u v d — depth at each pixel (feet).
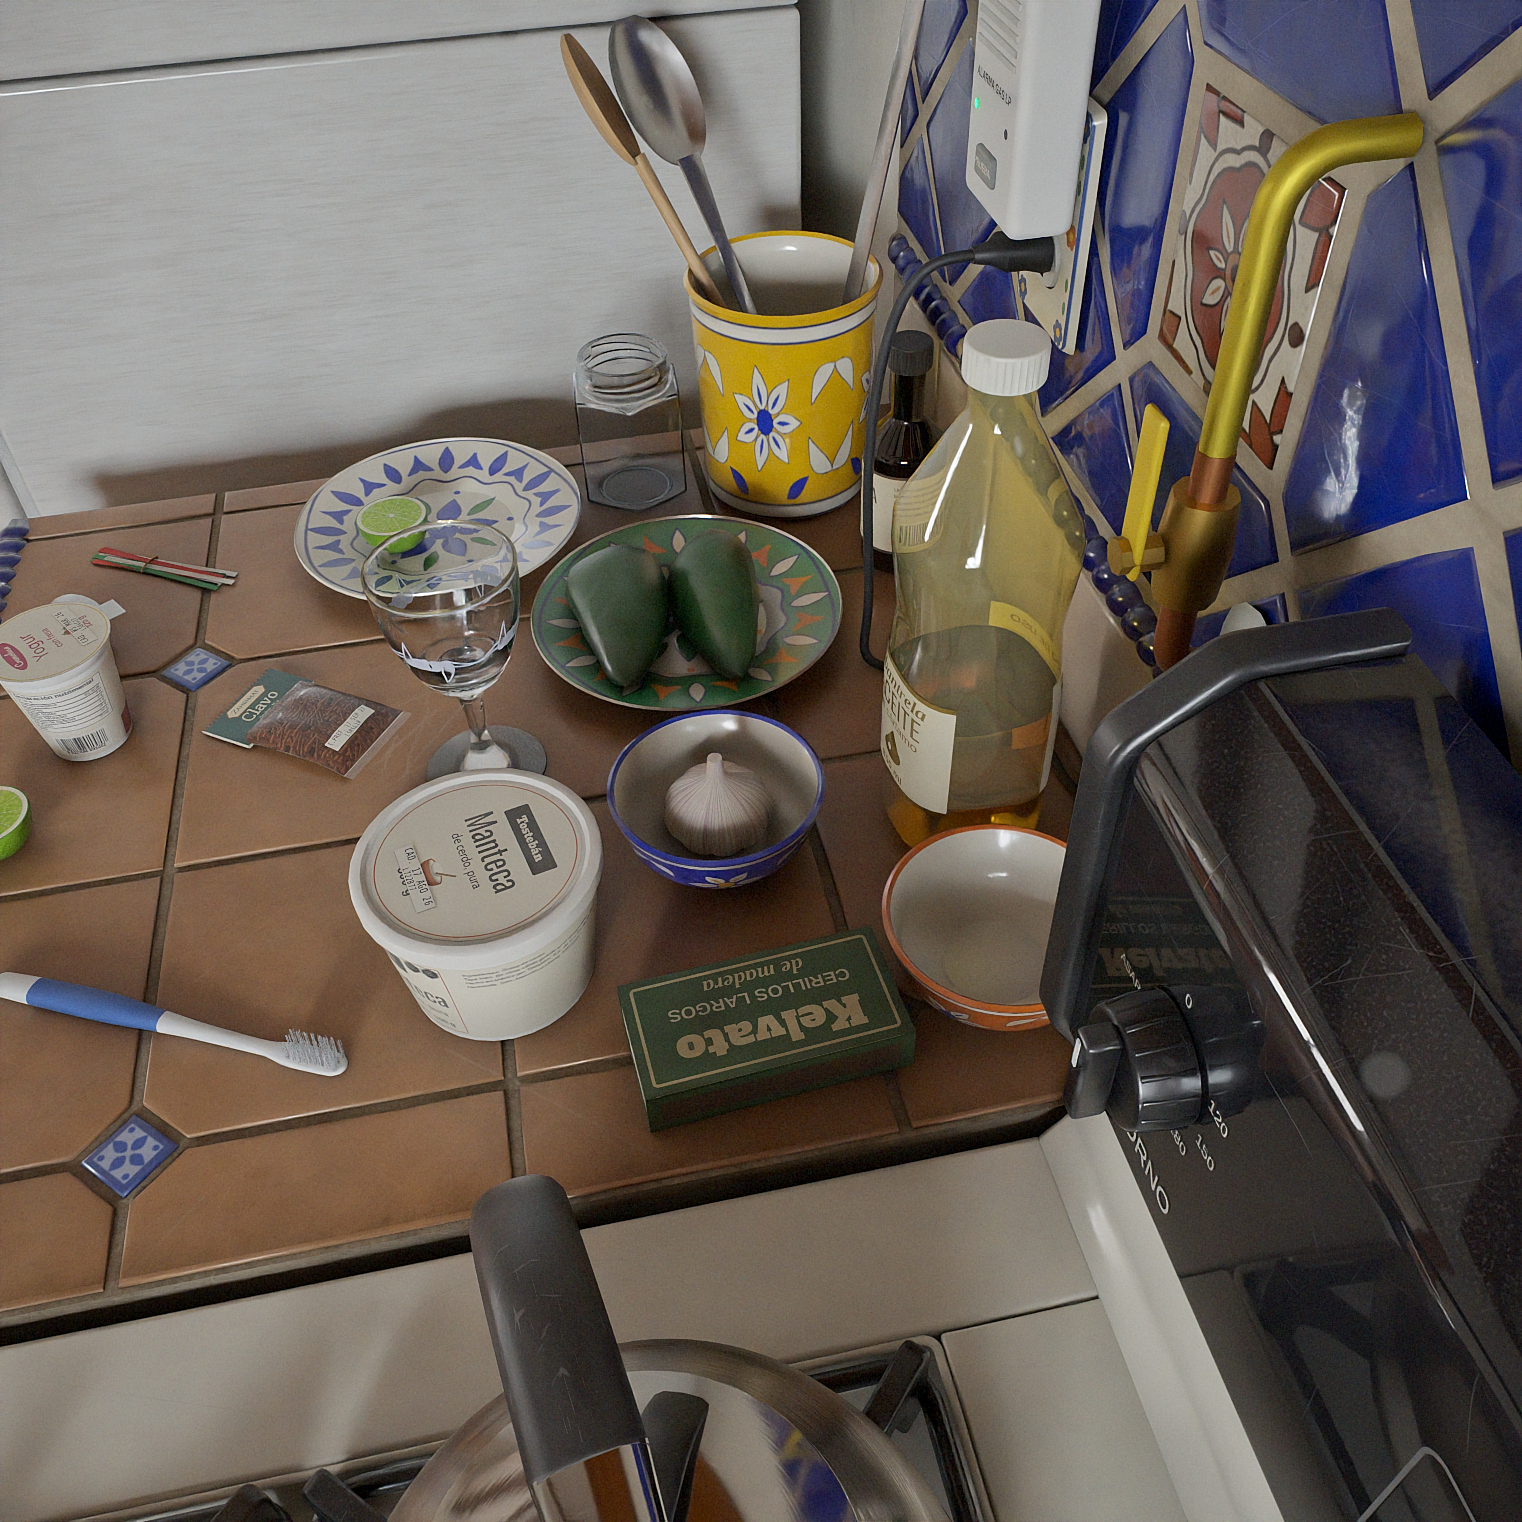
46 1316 1.822
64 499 3.484
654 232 3.320
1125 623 2.112
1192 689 1.316
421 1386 1.735
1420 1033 1.047
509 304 3.370
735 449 2.932
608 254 3.334
